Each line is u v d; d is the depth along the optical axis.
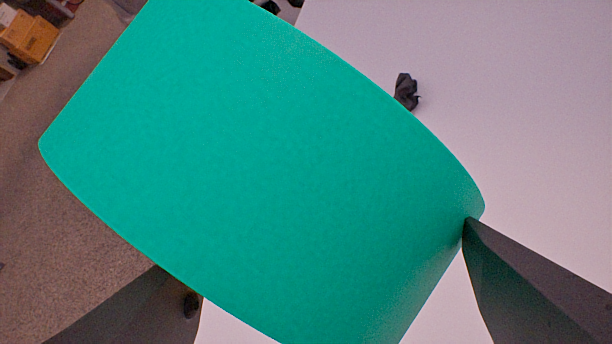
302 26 0.660
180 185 0.081
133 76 0.092
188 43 0.089
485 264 0.093
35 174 2.777
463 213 0.103
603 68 0.385
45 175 2.690
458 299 0.362
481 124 0.424
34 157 2.914
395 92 0.478
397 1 0.571
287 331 0.084
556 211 0.352
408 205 0.091
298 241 0.083
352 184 0.085
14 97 3.764
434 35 0.510
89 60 3.199
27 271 2.265
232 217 0.081
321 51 0.084
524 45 0.439
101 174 0.085
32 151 2.981
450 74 0.472
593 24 0.410
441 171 0.093
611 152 0.351
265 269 0.082
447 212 0.098
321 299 0.086
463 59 0.471
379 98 0.085
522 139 0.395
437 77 0.479
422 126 0.088
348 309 0.089
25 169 2.902
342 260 0.086
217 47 0.087
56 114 3.058
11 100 3.770
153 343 0.085
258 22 0.087
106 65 0.102
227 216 0.081
